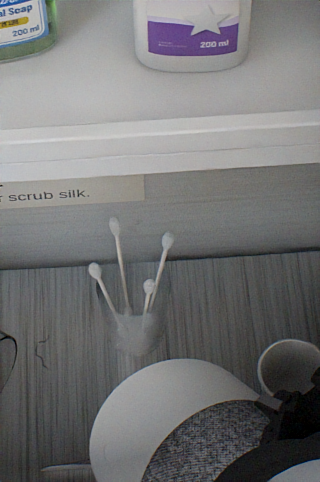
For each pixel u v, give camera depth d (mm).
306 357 957
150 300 1048
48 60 733
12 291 1067
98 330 1033
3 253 1080
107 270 1072
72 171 691
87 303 1052
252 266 1061
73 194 1001
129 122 671
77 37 744
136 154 679
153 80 715
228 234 1060
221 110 696
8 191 996
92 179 984
